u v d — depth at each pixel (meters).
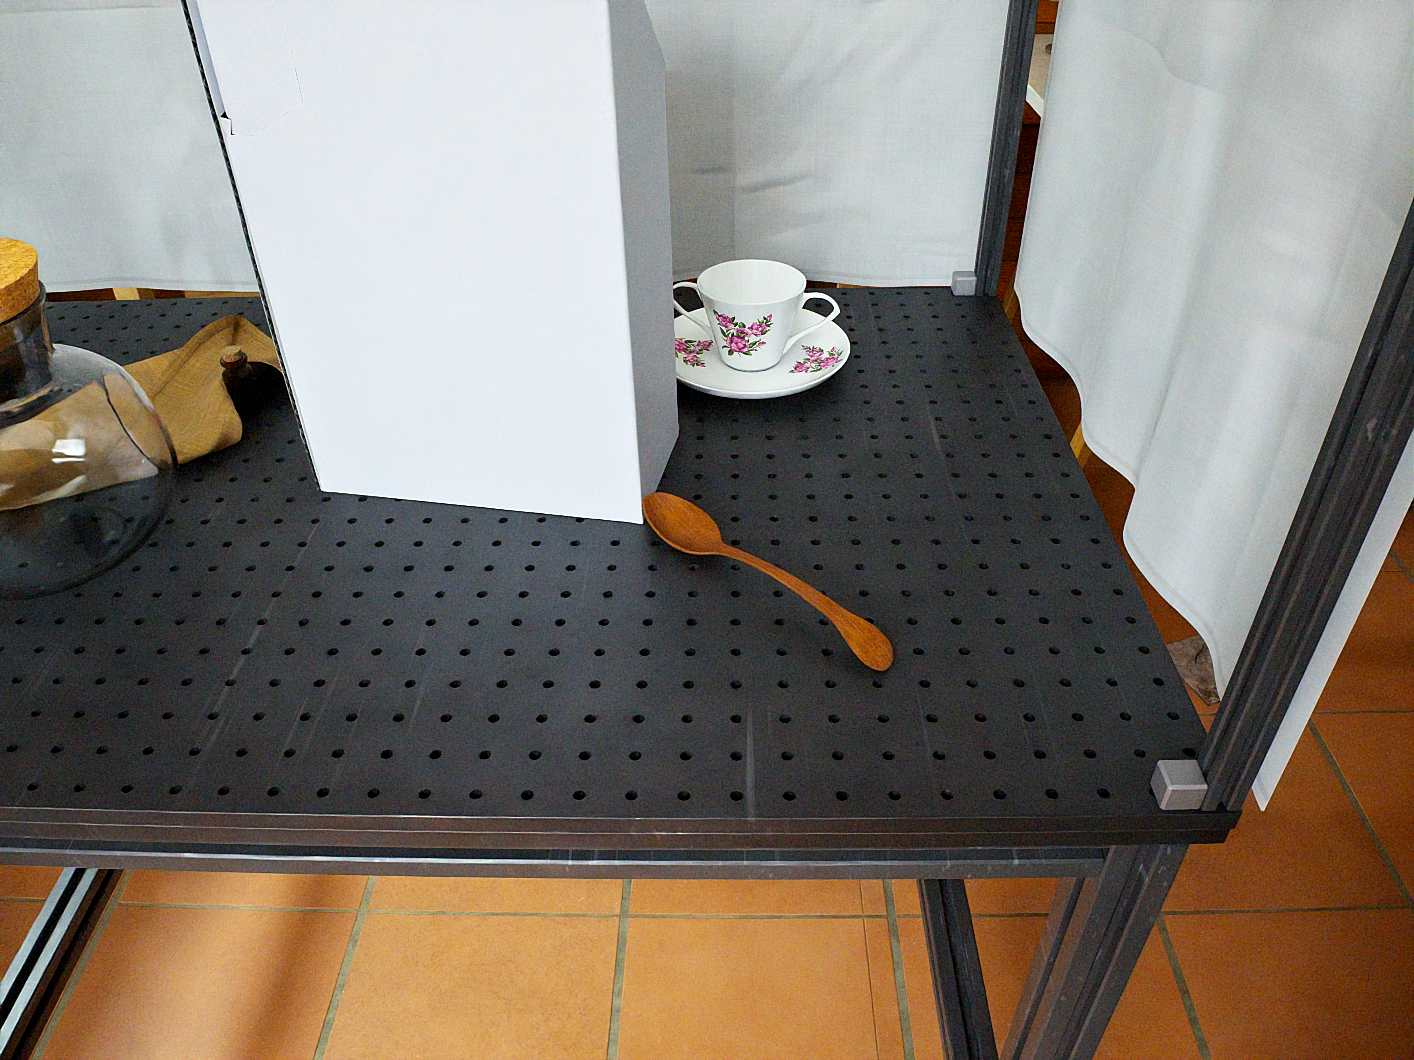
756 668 0.573
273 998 1.184
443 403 0.653
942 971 0.971
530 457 0.666
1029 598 0.616
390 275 0.605
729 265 0.839
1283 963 1.195
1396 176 0.400
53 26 0.857
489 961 1.222
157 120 0.899
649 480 0.687
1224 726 0.470
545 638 0.595
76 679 0.573
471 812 0.498
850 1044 1.135
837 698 0.554
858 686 0.561
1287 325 0.481
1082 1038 0.643
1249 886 1.280
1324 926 1.232
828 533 0.670
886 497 0.706
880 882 1.302
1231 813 0.488
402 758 0.525
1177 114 0.589
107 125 0.907
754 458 0.742
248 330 0.903
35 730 0.542
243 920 1.267
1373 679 1.562
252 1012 1.170
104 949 1.233
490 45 0.514
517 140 0.541
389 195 0.574
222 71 0.548
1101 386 0.719
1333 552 0.398
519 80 0.522
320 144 0.564
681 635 0.596
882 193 0.923
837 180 0.926
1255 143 0.483
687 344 0.868
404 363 0.640
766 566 0.614
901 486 0.711
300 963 1.221
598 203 0.554
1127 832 0.498
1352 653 1.609
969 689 0.557
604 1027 1.156
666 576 0.638
